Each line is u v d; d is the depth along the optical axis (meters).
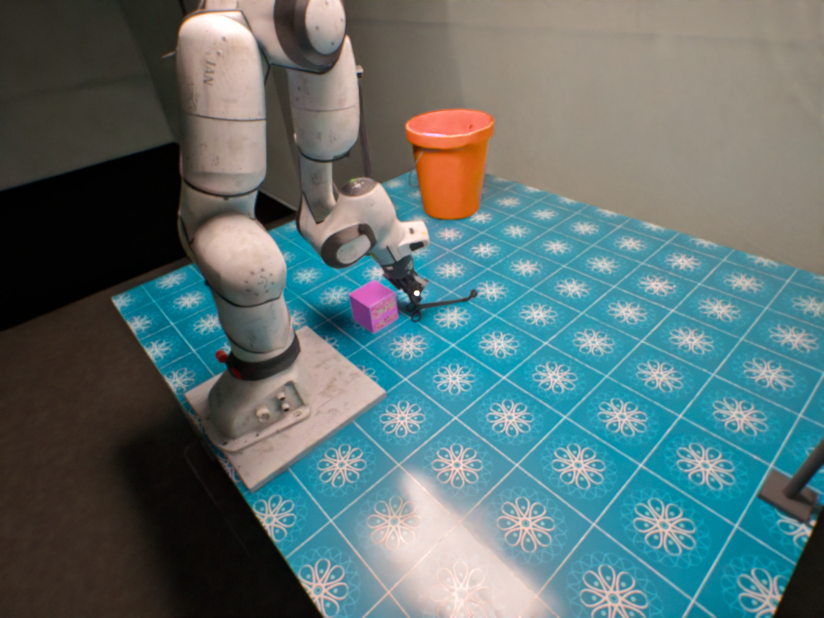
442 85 1.852
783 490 0.685
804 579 1.273
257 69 0.583
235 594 1.360
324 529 0.711
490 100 1.710
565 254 1.261
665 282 1.128
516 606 0.609
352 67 0.707
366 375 0.962
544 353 0.971
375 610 0.618
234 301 0.637
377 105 2.218
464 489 0.744
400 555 0.672
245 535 1.498
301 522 0.723
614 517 0.690
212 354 1.053
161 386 2.067
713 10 1.104
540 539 0.673
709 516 0.680
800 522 0.661
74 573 1.446
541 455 0.782
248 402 0.803
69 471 1.748
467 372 0.946
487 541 0.677
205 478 1.677
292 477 0.787
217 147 0.587
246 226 0.650
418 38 1.833
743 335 0.965
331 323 1.107
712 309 1.037
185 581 1.400
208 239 0.639
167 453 1.777
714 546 0.647
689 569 0.627
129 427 1.894
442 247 1.342
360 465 0.794
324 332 1.082
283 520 0.728
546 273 1.198
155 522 1.558
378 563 0.665
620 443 0.788
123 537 1.525
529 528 0.687
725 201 1.274
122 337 2.370
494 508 0.716
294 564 0.674
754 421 0.800
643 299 1.084
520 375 0.928
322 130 0.726
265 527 0.721
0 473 1.766
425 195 1.451
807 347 0.925
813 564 1.300
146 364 2.191
